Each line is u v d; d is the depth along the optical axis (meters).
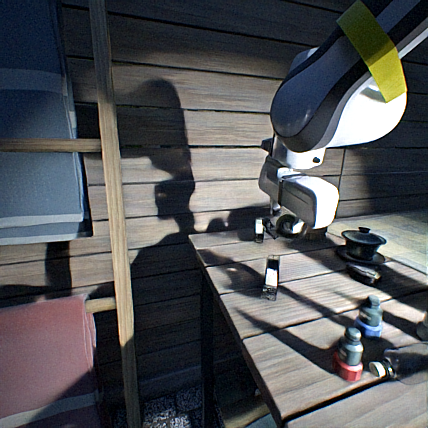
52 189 0.500
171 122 0.781
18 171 0.473
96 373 0.559
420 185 1.249
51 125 0.471
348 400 0.258
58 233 0.568
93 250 0.809
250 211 0.963
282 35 0.820
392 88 0.236
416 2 0.163
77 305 0.466
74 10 0.632
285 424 0.237
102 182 0.763
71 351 0.475
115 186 0.473
